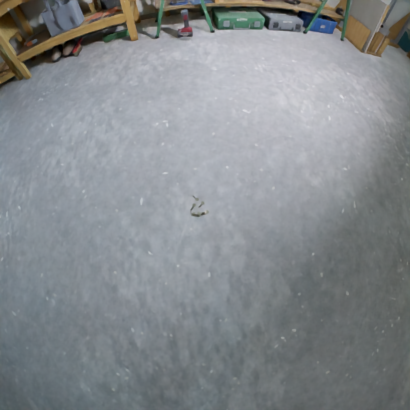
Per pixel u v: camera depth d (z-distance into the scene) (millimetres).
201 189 852
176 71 1160
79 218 803
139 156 916
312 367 573
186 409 518
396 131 1018
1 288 653
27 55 1093
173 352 614
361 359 561
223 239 775
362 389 500
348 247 752
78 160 915
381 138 984
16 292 656
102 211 816
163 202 831
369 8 1054
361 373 534
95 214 810
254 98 1059
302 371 570
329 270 720
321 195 842
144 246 764
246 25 1370
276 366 586
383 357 547
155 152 923
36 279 690
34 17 1081
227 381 569
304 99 1071
